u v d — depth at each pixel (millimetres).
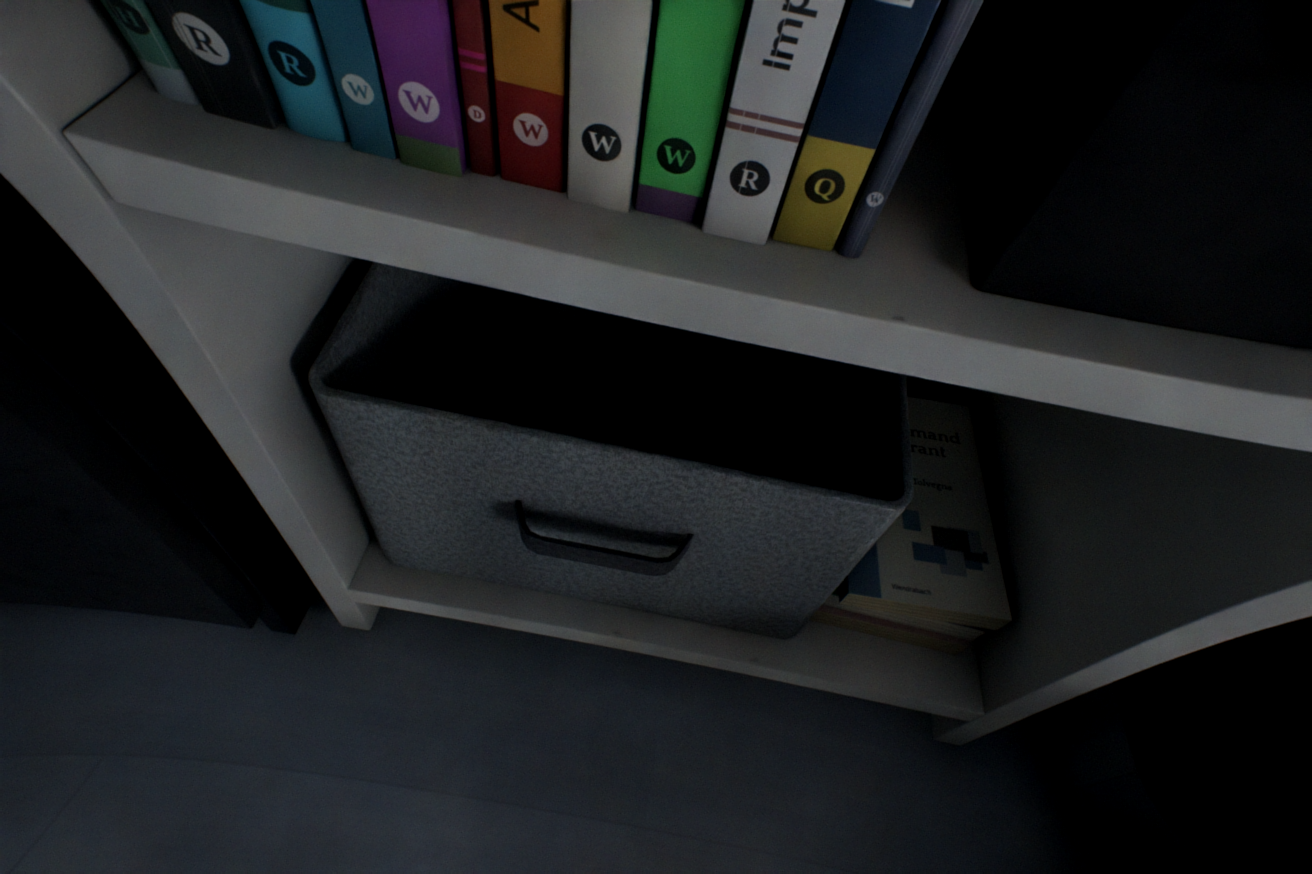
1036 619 464
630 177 225
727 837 508
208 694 515
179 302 268
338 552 457
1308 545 307
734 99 199
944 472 540
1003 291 237
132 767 489
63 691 509
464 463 369
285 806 484
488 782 506
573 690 548
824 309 224
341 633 548
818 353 240
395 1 193
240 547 440
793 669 498
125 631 532
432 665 544
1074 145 197
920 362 237
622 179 226
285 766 496
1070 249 221
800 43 185
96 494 336
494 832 490
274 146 228
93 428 315
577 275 227
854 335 231
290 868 467
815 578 418
